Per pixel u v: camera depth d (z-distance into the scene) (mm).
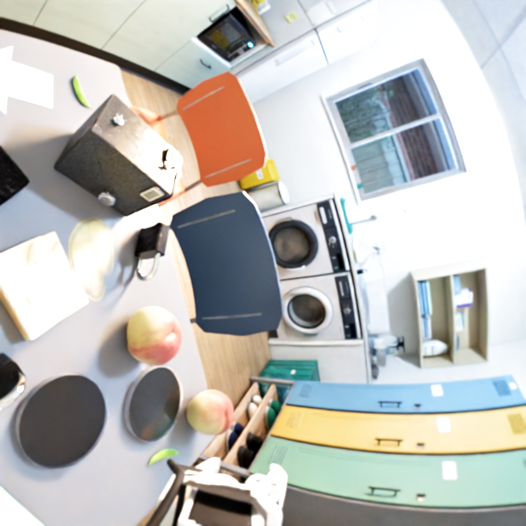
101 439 292
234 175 885
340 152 2138
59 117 364
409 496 539
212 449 1363
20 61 332
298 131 2371
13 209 290
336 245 1819
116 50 1383
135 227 425
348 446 949
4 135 298
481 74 1136
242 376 1868
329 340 1937
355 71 1882
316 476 865
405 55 1546
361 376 1734
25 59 338
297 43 1520
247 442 1364
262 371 2112
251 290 668
